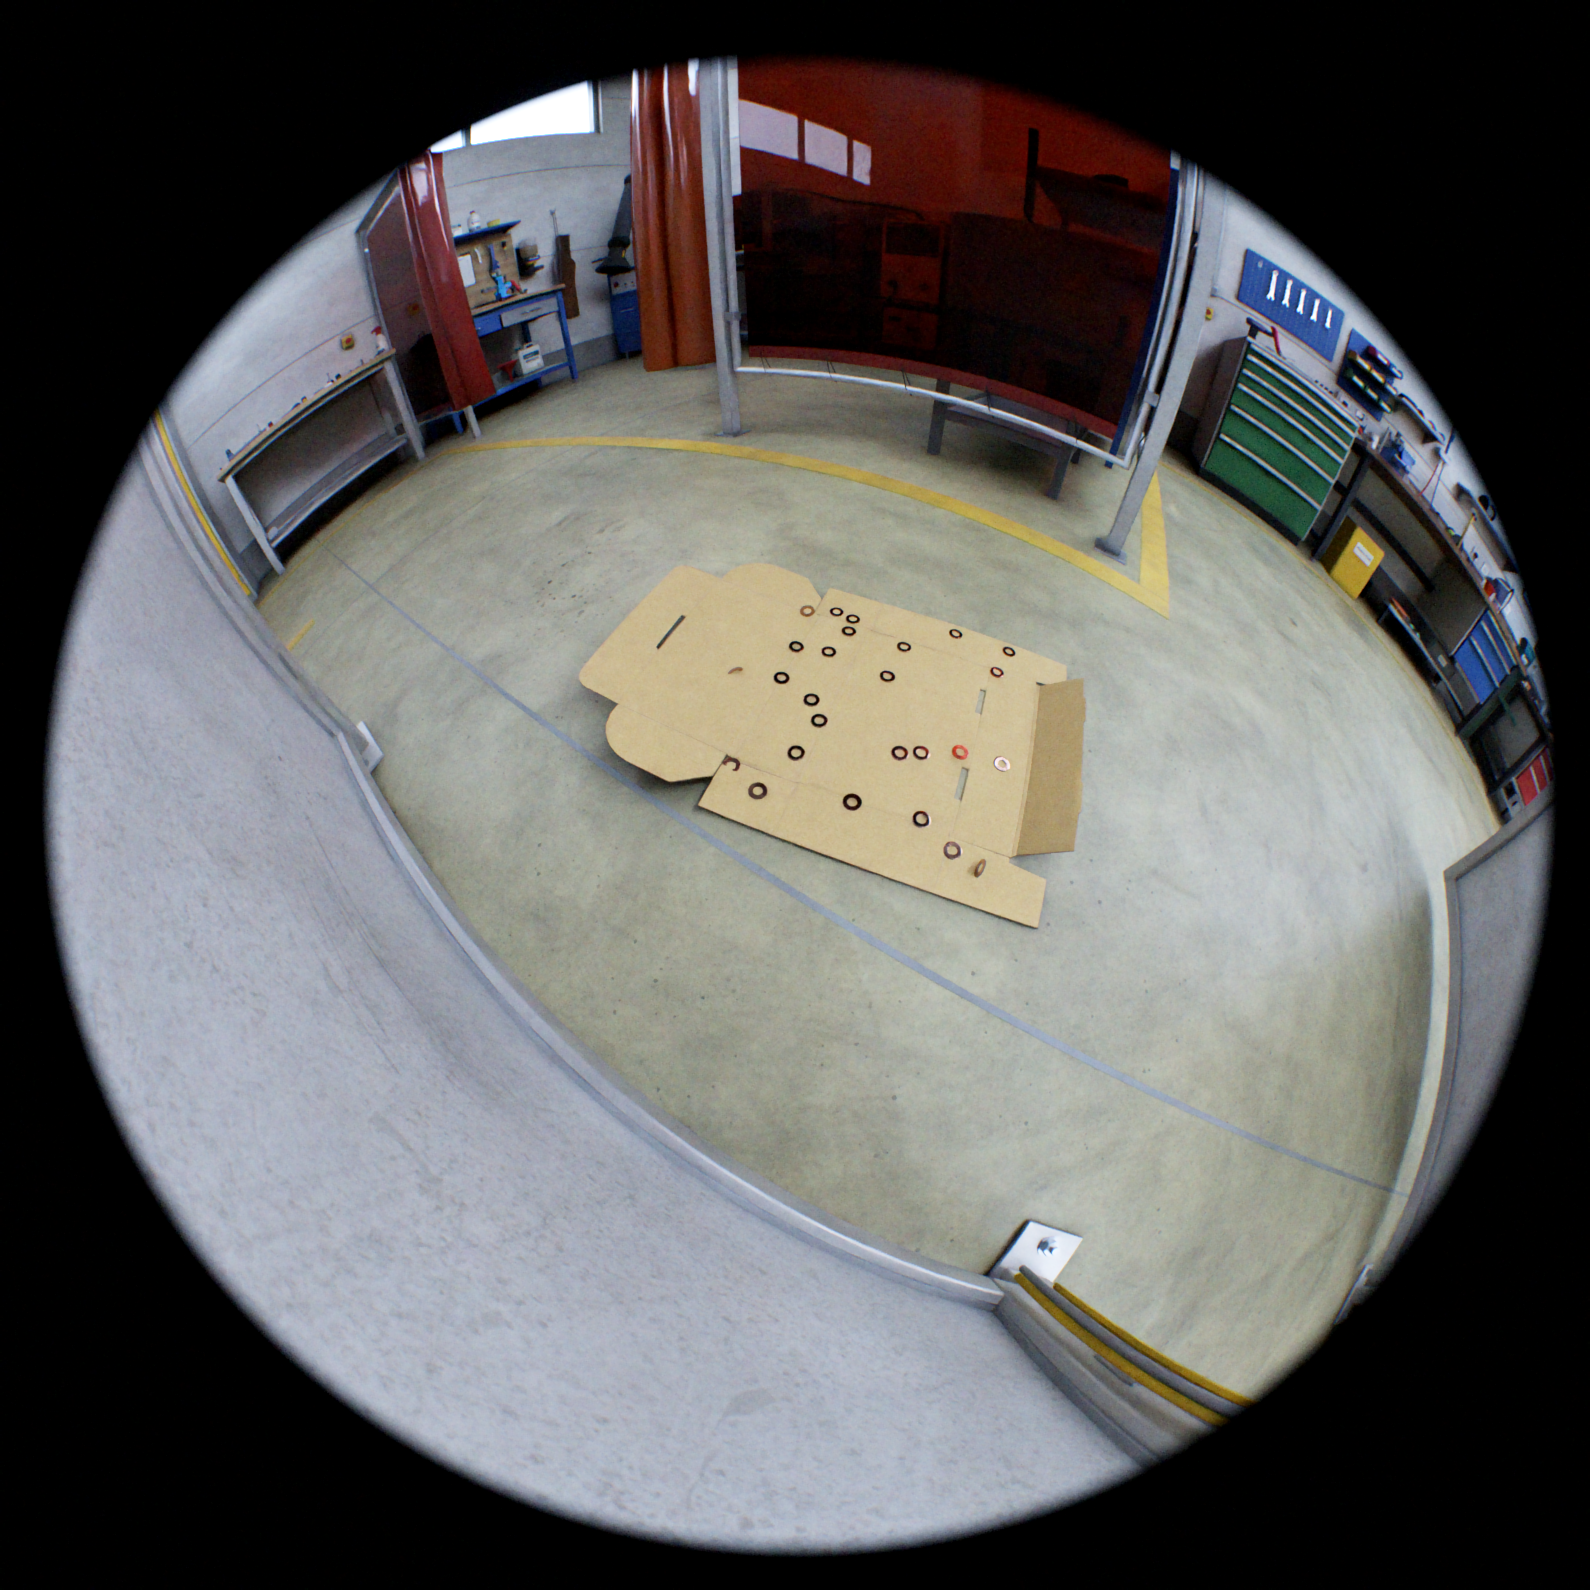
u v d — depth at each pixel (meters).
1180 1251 0.227
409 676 0.646
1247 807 0.504
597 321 2.232
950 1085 0.372
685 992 0.419
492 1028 0.258
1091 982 0.410
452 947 0.327
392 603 0.788
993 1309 0.184
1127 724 0.571
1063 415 0.634
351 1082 0.097
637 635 0.577
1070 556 0.785
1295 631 0.781
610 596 0.702
